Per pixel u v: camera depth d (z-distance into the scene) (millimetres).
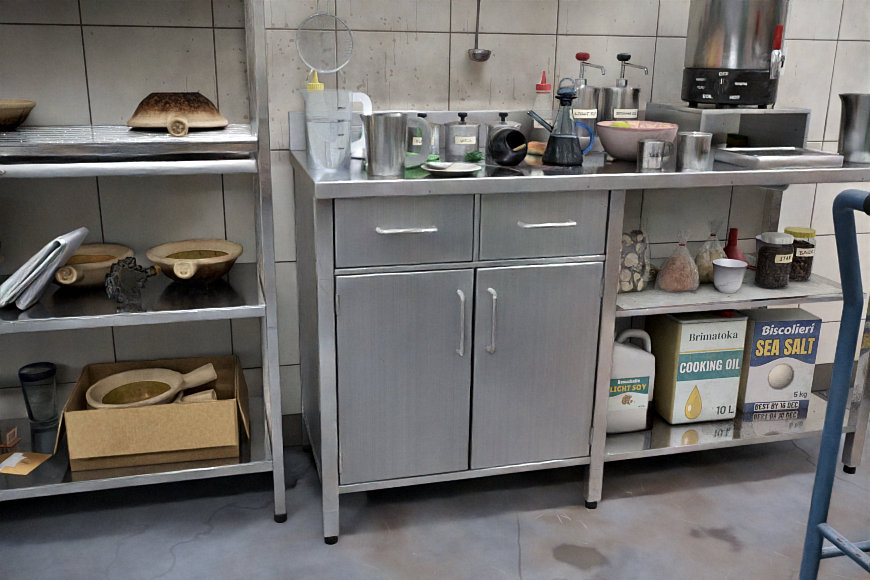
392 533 1979
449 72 2218
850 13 2476
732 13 2040
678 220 2523
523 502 2123
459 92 2239
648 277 2249
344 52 2132
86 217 2084
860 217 2694
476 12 2190
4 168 1646
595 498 2086
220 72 2069
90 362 2188
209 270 1967
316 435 1994
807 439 2494
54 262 1755
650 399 2171
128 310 1804
